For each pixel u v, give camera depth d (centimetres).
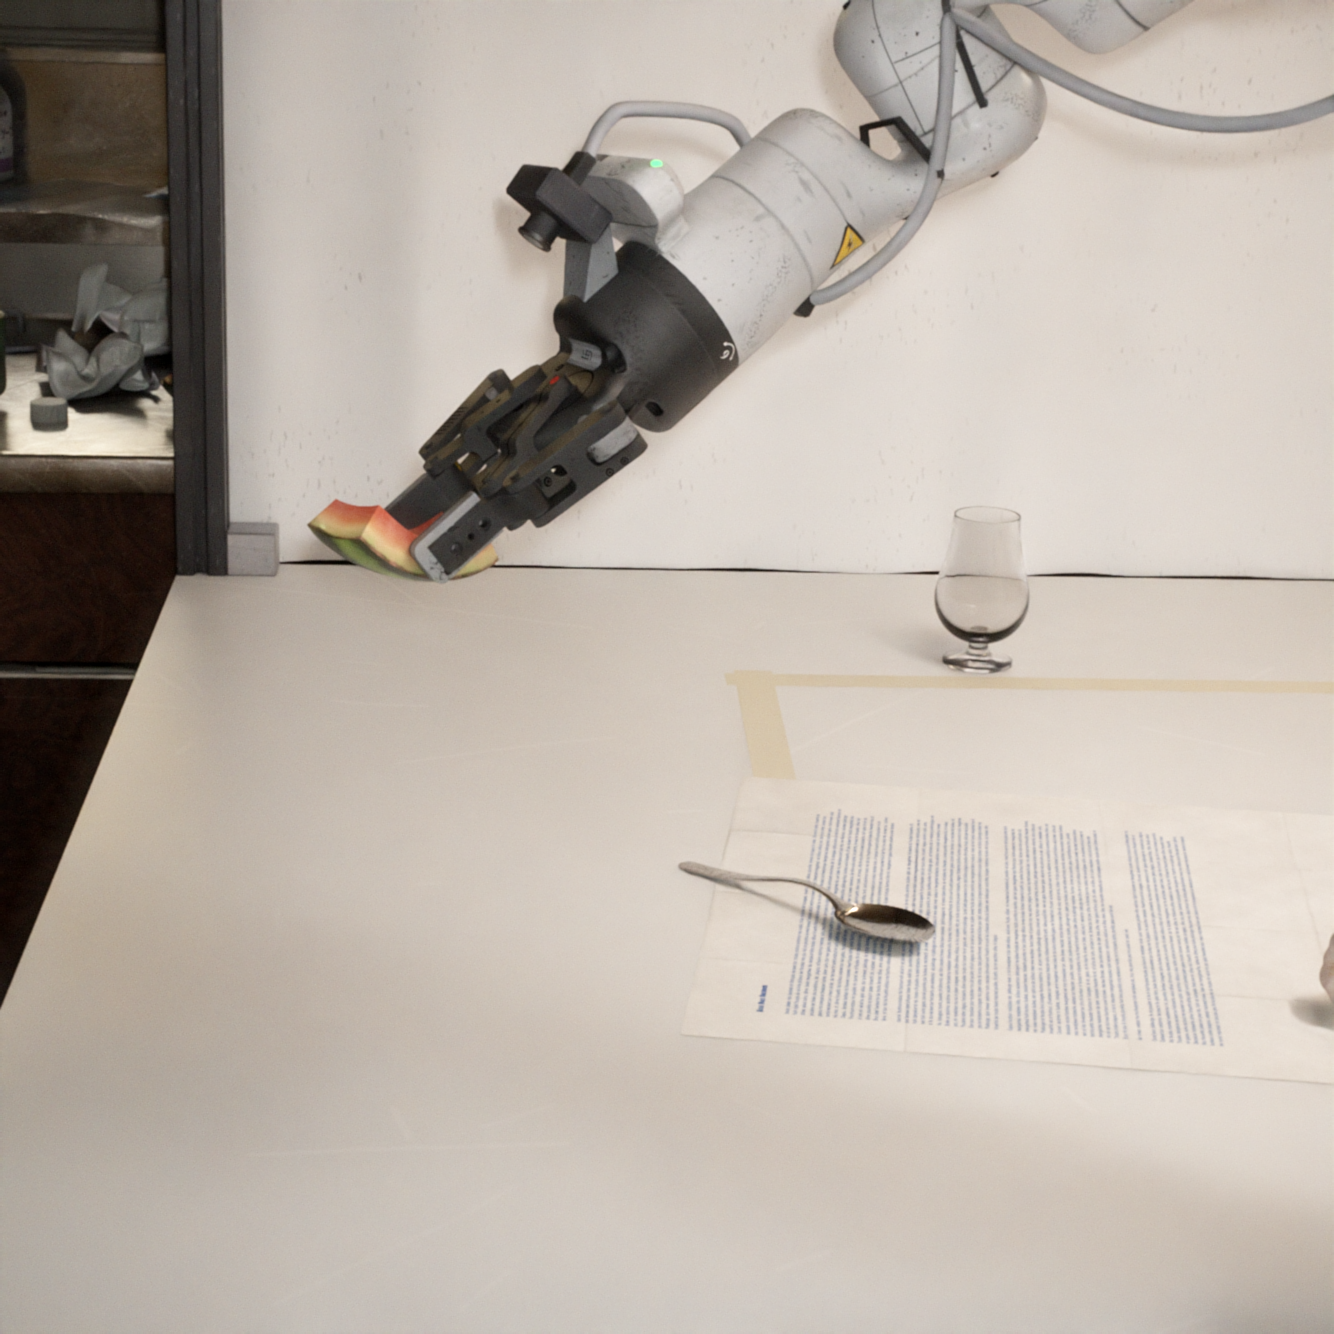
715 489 231.1
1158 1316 121.1
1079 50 221.5
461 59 219.3
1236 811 181.2
